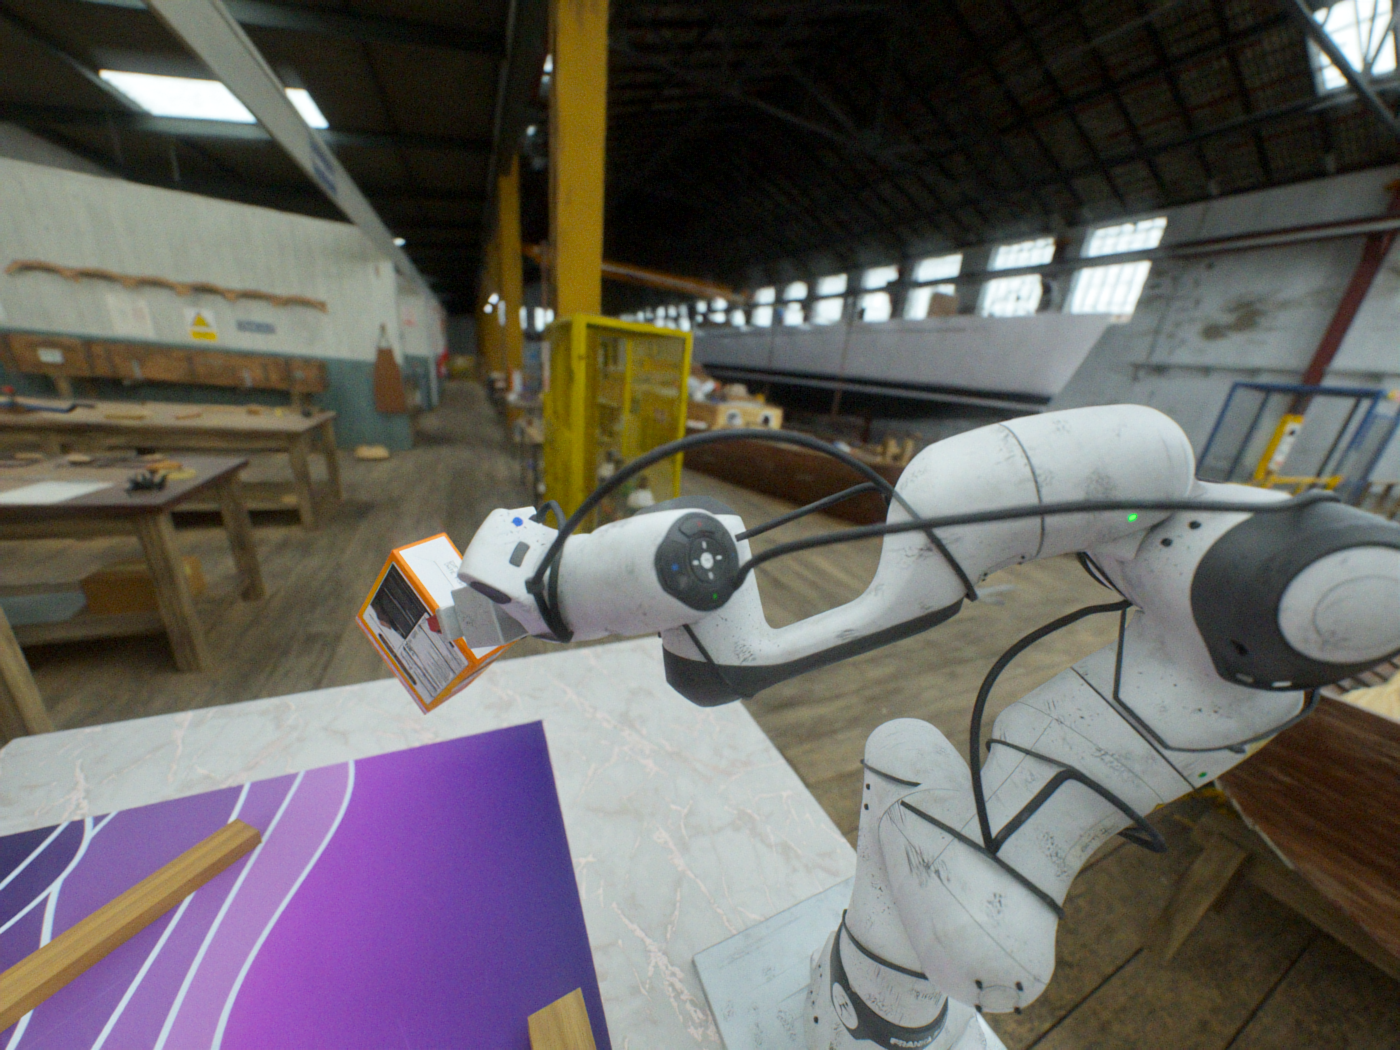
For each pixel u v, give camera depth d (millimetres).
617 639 2802
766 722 2266
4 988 516
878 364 14271
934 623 363
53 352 4802
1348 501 7482
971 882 358
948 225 17029
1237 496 314
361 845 726
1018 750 393
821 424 22348
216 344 5655
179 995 545
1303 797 1025
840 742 2192
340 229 5774
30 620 2079
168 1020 524
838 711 2401
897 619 364
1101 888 1654
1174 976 1415
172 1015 529
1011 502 323
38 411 3133
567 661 1219
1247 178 11040
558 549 315
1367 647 258
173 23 1595
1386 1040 1320
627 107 13343
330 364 6167
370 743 909
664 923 670
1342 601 253
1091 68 10182
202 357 5274
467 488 5393
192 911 622
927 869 381
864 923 477
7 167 4621
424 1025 543
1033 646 3282
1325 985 1436
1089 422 325
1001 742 407
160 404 3831
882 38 11412
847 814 1827
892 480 4910
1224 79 9390
